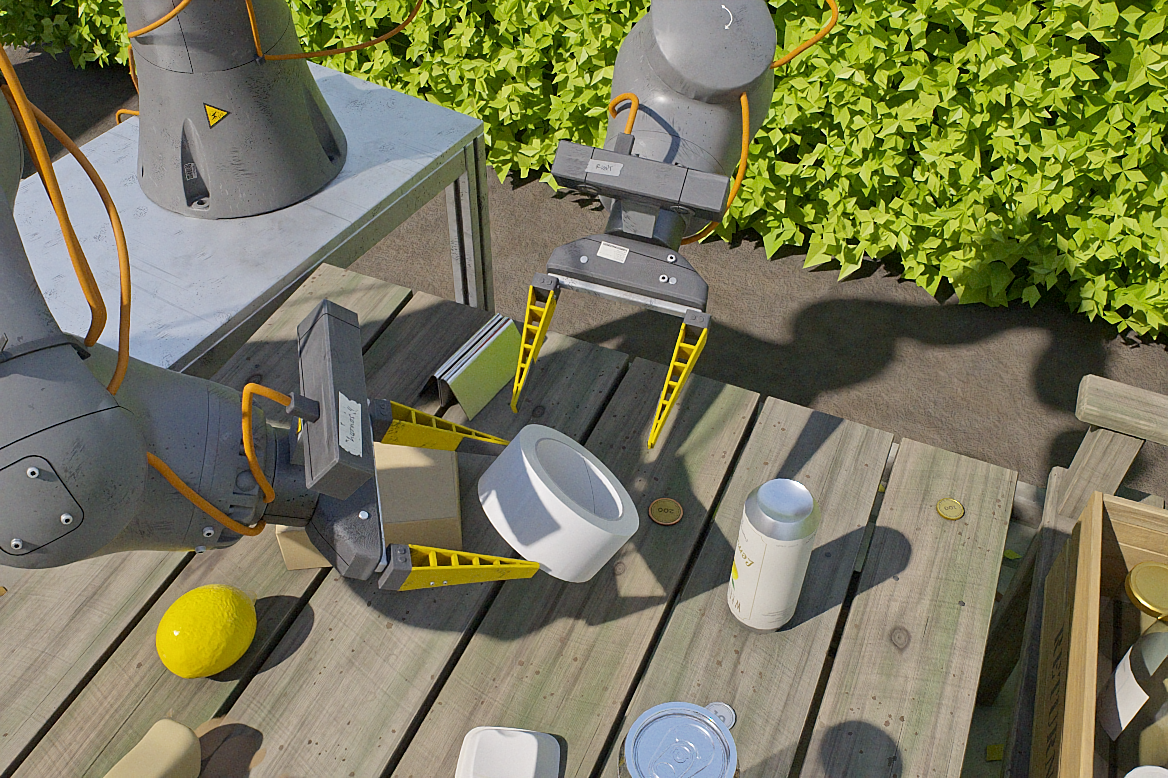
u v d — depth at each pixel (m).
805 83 1.960
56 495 0.509
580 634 0.805
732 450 0.939
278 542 0.862
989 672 1.514
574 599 0.827
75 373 0.513
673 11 0.786
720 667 0.786
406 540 0.833
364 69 2.358
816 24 1.883
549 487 0.696
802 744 1.007
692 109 0.804
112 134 1.276
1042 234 2.036
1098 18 1.674
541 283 0.803
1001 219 2.014
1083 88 1.830
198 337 1.020
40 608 0.815
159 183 1.154
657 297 0.799
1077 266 2.035
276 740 0.741
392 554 0.642
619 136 0.753
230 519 0.595
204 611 0.744
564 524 0.695
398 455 0.864
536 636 0.804
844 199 2.133
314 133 1.175
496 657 0.790
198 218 1.155
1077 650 0.982
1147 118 1.774
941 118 1.960
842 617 0.866
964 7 1.755
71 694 0.766
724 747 0.564
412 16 1.158
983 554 0.862
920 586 0.839
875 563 0.855
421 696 0.767
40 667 0.779
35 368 0.499
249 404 0.566
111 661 0.783
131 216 1.158
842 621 0.869
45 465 0.503
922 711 0.762
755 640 0.803
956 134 1.918
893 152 2.007
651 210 0.769
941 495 0.905
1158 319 1.986
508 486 0.710
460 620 0.813
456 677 0.778
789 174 2.097
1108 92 1.818
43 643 0.793
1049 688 1.042
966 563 0.855
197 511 0.587
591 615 0.817
